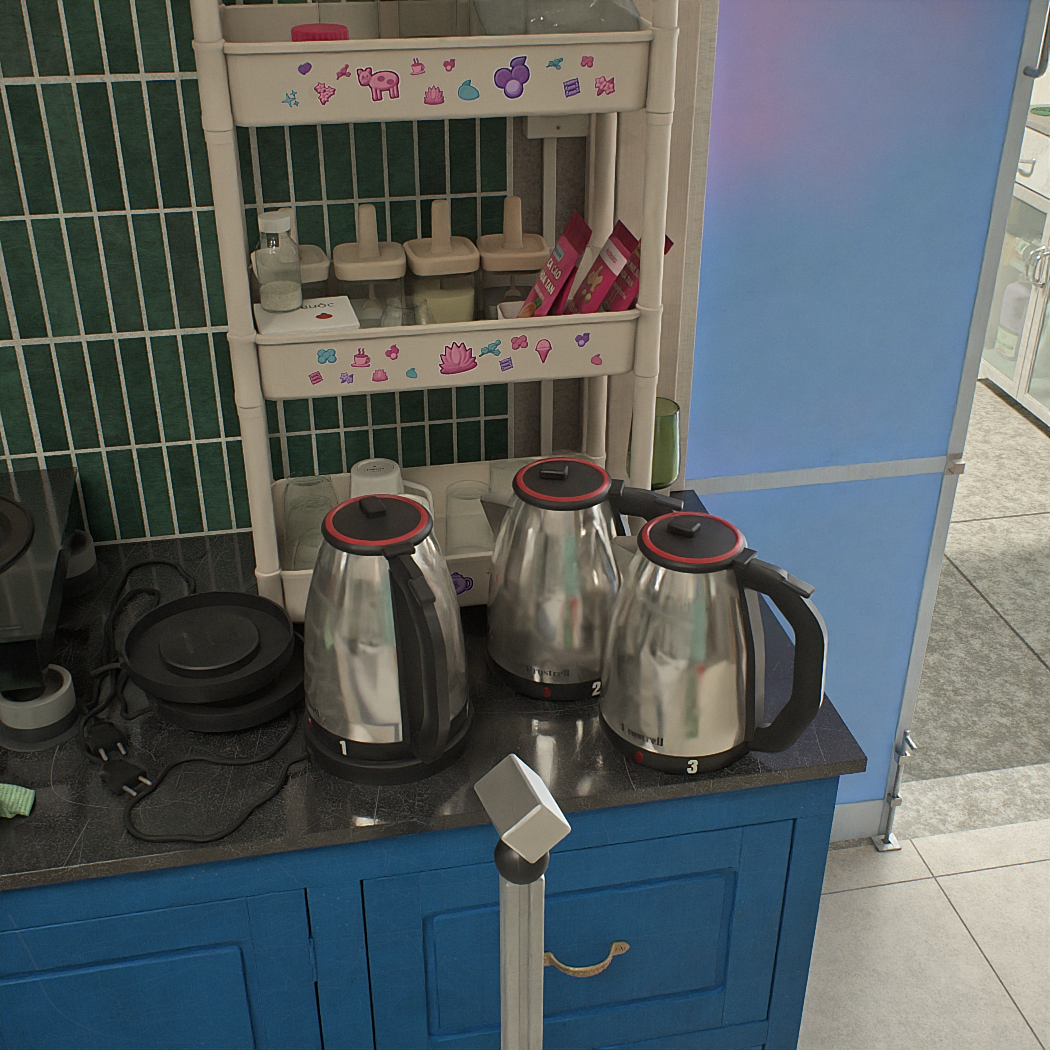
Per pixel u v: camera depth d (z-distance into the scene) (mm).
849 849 2452
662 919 1450
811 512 2071
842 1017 2121
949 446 2058
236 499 1735
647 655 1286
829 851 2447
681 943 1476
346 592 1244
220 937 1329
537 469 1409
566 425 1789
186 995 1361
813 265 1860
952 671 2939
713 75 1580
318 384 1389
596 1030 1518
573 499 1354
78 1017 1346
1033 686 2893
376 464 1654
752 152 1759
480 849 1340
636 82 1300
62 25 1417
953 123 1797
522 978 692
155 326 1599
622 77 1293
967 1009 2136
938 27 1726
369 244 1492
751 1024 1569
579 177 1621
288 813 1285
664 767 1332
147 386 1634
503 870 646
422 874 1342
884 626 2219
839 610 2182
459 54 1250
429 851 1327
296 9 1411
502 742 1381
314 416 1699
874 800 2419
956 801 2568
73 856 1233
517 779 633
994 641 3042
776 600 1256
